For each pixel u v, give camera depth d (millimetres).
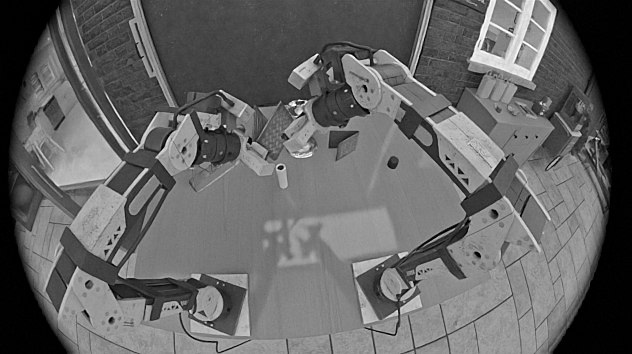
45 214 1372
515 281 1131
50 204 1491
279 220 648
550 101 1358
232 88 901
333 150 828
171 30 616
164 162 224
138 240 179
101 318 112
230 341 1038
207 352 964
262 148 403
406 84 234
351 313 477
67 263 101
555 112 1522
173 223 626
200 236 605
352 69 254
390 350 998
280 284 528
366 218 652
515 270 1194
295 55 834
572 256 1039
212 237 605
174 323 426
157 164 207
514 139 1294
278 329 450
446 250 225
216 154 337
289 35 749
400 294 384
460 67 1233
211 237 605
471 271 194
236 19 650
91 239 126
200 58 761
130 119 1238
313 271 552
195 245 585
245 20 666
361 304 477
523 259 1237
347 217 655
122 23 684
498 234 145
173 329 414
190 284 353
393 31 756
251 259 569
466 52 1122
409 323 1106
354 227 634
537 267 1142
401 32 763
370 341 1053
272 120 449
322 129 377
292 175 754
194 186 718
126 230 169
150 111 1235
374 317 453
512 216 127
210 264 552
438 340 988
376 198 696
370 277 509
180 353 920
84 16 493
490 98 1289
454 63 1208
